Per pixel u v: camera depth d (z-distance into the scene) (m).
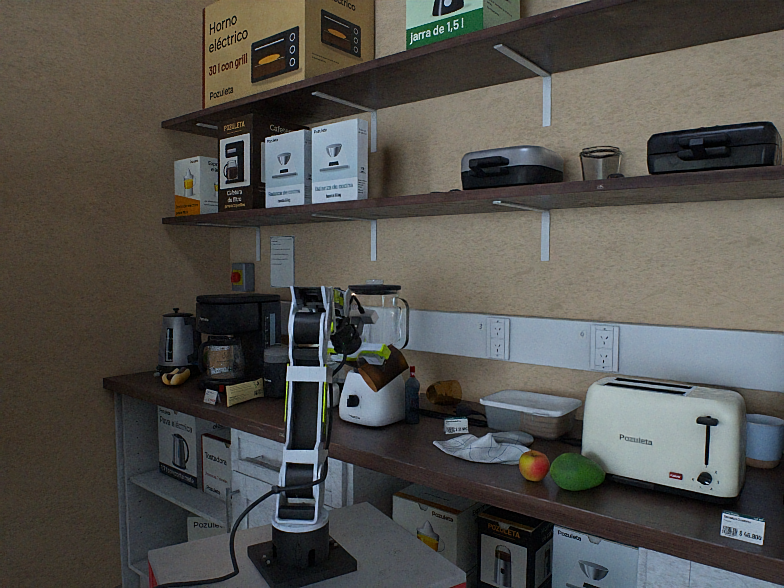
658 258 1.463
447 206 1.572
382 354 1.334
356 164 1.643
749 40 1.312
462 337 1.770
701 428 1.022
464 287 1.829
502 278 1.744
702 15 1.208
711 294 1.389
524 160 1.379
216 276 2.533
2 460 1.896
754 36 1.305
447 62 1.533
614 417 1.120
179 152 2.370
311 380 1.005
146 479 2.178
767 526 0.933
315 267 2.245
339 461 1.441
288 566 0.918
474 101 1.778
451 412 1.686
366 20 1.970
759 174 1.028
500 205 1.536
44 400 1.997
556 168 1.448
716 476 1.007
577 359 1.546
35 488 1.979
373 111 2.018
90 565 2.136
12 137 1.885
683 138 1.114
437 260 1.889
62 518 2.053
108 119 2.135
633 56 1.466
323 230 2.210
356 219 1.974
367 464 1.328
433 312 1.834
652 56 1.449
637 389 1.110
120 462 2.197
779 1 1.128
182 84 2.366
